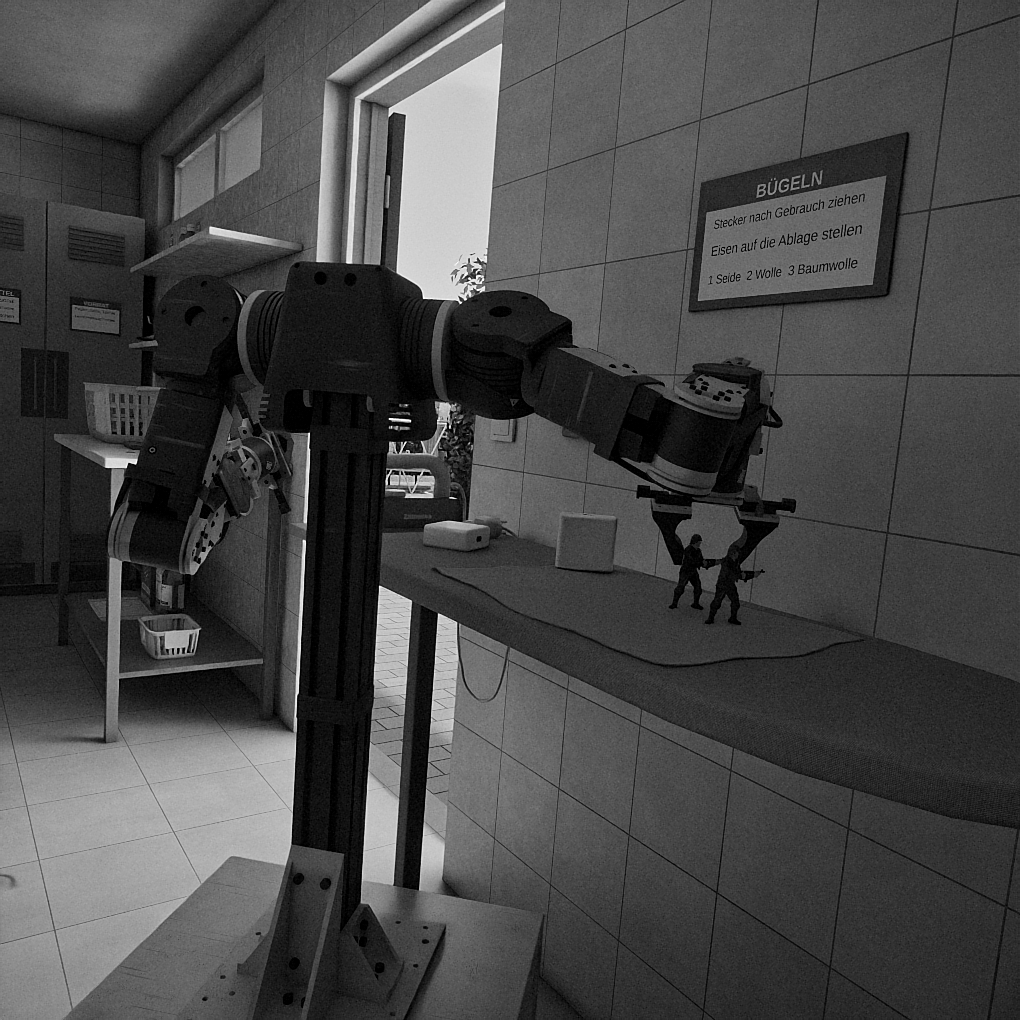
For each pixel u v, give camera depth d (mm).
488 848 1825
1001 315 947
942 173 1002
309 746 875
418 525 1499
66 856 1964
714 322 1293
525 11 1699
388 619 4407
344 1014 861
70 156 4596
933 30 1010
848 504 1106
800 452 1167
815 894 1150
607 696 1502
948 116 995
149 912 1778
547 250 1642
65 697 2960
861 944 1093
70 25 3248
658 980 1399
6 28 3322
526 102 1697
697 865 1327
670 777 1374
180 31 3226
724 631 881
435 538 1290
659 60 1388
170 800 2272
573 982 1585
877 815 1074
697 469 679
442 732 2906
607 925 1504
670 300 1370
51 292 4162
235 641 3043
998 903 952
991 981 959
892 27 1053
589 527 1165
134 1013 853
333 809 878
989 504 959
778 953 1200
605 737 1507
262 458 1083
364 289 774
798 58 1167
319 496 842
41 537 4290
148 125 4401
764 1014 1221
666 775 1382
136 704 2945
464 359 781
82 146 4622
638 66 1429
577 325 1567
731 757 1269
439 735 2877
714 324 1293
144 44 3373
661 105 1385
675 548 953
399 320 787
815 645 849
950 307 994
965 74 979
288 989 879
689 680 703
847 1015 1110
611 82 1486
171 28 3205
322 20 2573
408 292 825
